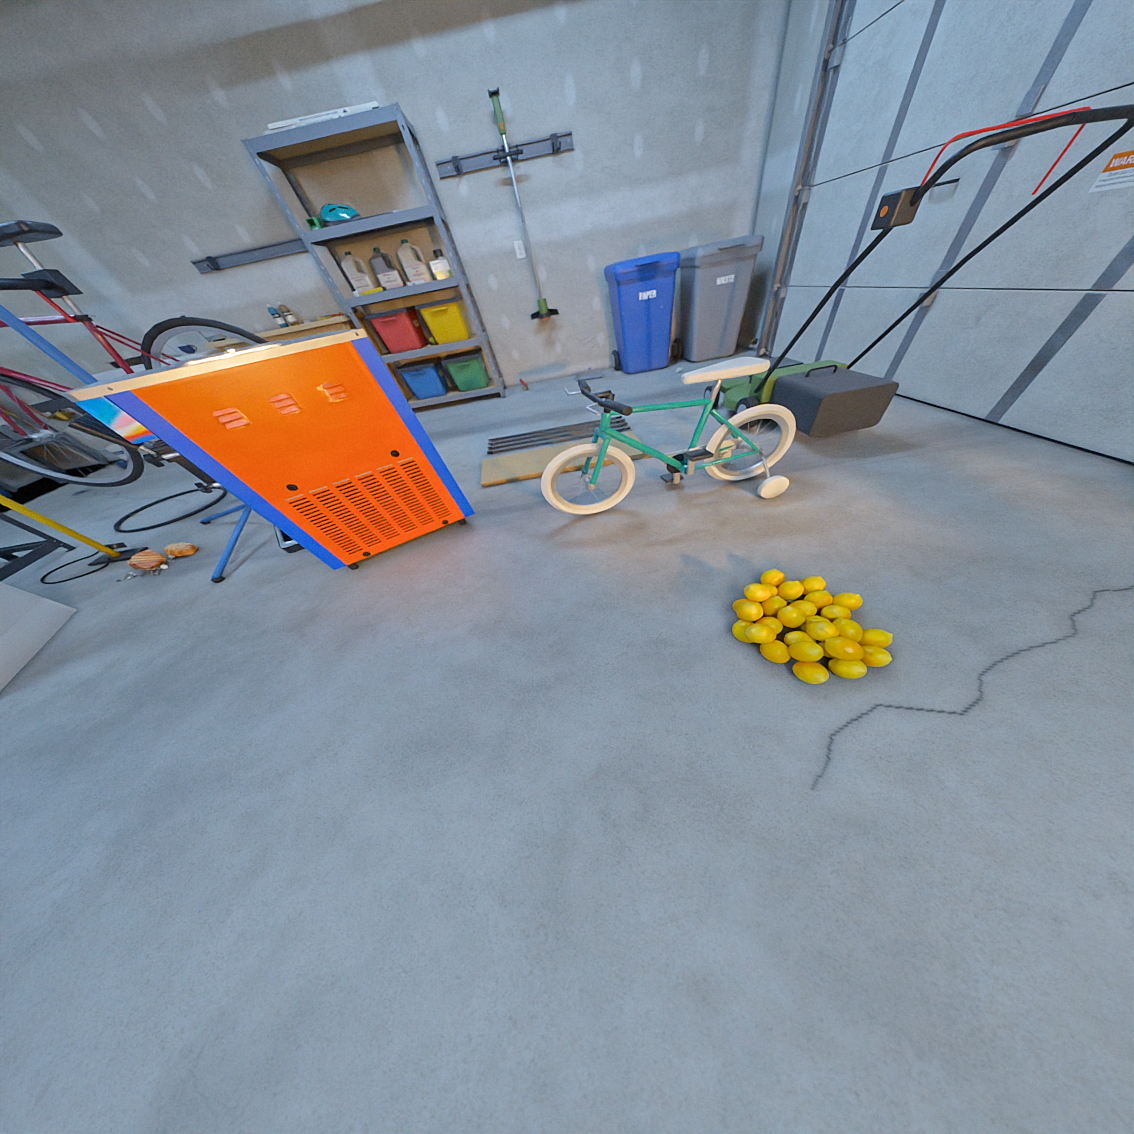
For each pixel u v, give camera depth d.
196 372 0.860
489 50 2.062
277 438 1.027
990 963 0.482
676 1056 0.464
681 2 1.994
